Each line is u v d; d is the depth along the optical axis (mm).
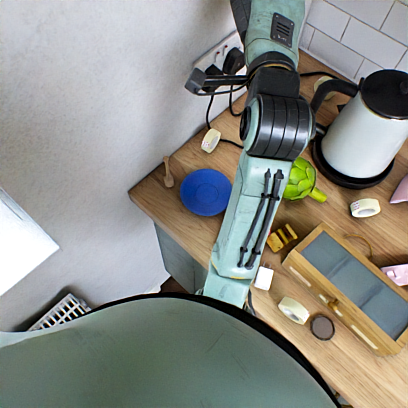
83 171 702
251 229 508
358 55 979
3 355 109
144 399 92
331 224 848
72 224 793
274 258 808
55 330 127
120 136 718
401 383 712
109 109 644
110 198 841
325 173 890
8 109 498
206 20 692
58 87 534
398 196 854
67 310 919
